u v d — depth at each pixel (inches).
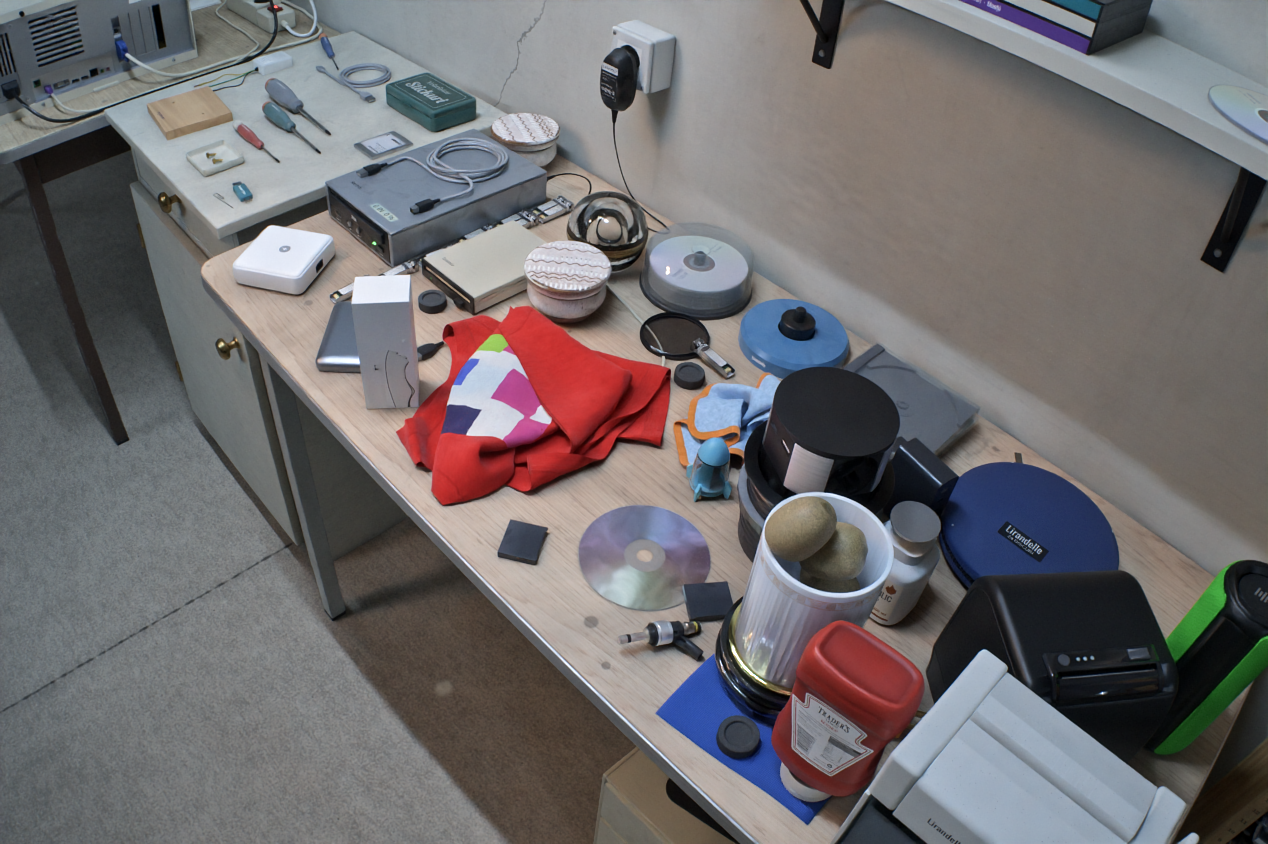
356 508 65.56
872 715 22.01
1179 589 33.08
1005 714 20.82
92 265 91.61
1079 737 20.71
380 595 65.09
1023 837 18.75
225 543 67.07
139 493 69.72
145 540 66.43
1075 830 18.58
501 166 47.32
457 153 48.90
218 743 55.25
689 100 45.00
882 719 21.91
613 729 58.89
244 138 52.03
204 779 53.29
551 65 51.45
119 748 53.92
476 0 53.74
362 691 59.31
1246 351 29.56
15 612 60.20
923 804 20.11
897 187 38.37
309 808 52.86
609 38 47.07
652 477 35.73
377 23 63.19
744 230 46.29
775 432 30.13
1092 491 36.80
